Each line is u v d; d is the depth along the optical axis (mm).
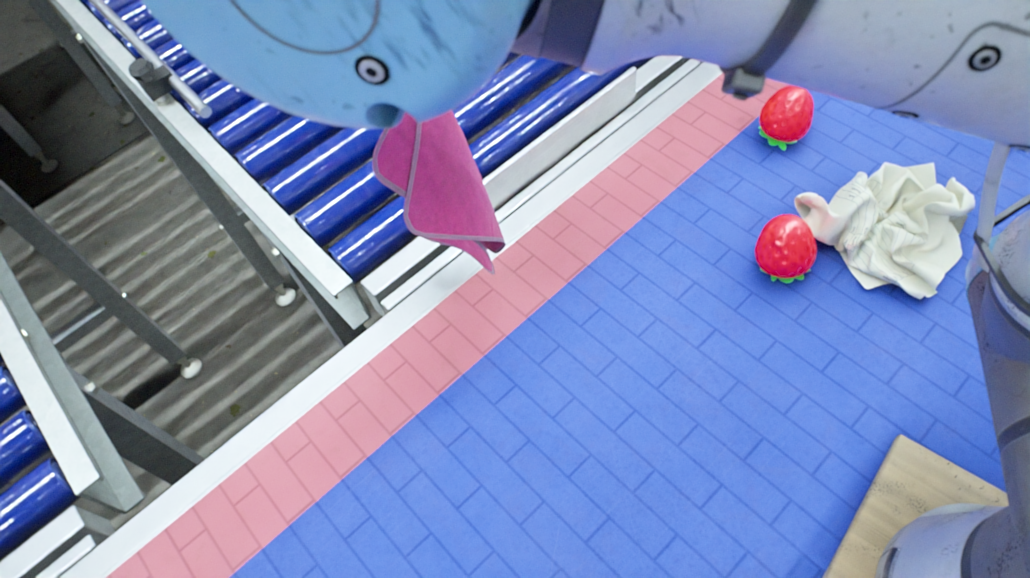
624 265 601
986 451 478
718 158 659
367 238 645
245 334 1679
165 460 826
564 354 559
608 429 519
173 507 526
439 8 88
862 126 663
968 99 110
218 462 543
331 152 710
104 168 2084
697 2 103
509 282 604
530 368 555
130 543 513
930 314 543
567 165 678
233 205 1931
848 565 438
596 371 547
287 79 104
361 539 493
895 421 498
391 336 592
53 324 1763
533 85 763
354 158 723
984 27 99
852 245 558
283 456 535
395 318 602
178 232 1896
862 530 449
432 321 590
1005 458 326
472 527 489
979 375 510
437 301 606
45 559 513
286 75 103
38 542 517
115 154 2115
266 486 523
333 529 499
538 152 650
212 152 736
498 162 700
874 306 552
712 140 673
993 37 100
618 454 508
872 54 106
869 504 457
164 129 1214
